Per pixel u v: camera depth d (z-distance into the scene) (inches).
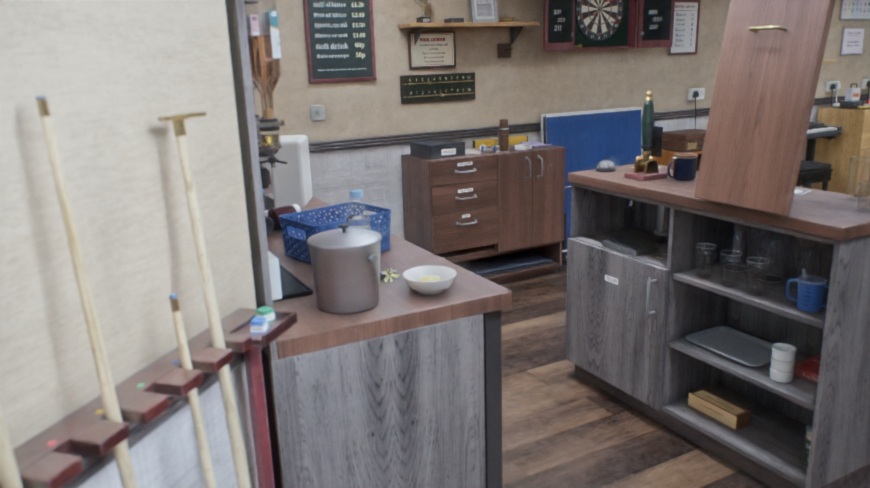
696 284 98.75
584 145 195.55
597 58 197.03
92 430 33.94
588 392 121.80
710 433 99.97
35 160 33.06
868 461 92.31
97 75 36.50
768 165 84.44
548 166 176.15
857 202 89.73
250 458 52.79
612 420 112.34
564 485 95.89
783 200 82.64
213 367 41.40
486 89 182.17
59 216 34.56
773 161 83.88
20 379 32.82
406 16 167.46
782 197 82.76
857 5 245.32
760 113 85.53
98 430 33.92
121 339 39.09
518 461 101.87
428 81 172.72
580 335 121.91
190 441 45.58
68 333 35.45
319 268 59.97
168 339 42.98
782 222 84.28
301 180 94.67
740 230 105.97
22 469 30.86
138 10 39.17
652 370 107.41
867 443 91.18
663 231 114.40
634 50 202.73
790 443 96.51
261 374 50.70
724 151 89.94
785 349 92.46
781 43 83.29
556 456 102.83
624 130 201.57
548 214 179.42
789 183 82.03
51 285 34.29
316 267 60.28
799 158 81.72
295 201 95.36
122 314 39.07
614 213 124.25
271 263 55.97
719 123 90.70
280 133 159.14
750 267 104.24
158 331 42.05
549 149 175.16
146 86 40.07
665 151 203.57
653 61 207.02
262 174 120.37
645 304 106.61
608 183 110.26
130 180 39.19
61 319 34.98
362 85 165.94
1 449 29.12
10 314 32.14
